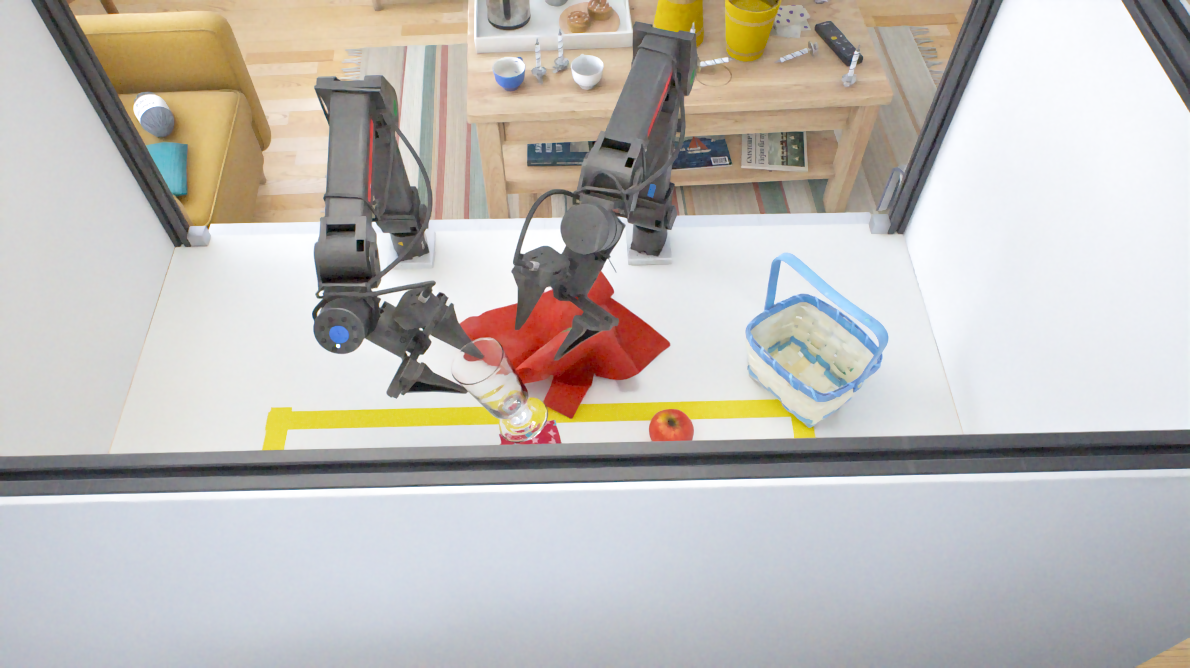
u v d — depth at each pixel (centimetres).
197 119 237.3
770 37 253.0
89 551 62.6
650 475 57.6
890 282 157.1
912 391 144.1
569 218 108.5
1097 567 71.2
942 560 68.9
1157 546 67.8
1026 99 118.0
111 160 139.6
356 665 87.8
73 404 127.7
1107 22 99.8
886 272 158.4
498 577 69.1
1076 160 106.5
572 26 248.8
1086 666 96.2
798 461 59.0
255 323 151.2
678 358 147.6
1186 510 62.3
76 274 129.2
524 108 235.1
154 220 153.3
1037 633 85.6
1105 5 100.1
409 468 58.6
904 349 148.9
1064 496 59.8
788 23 255.5
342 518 59.3
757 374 140.7
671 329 151.0
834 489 57.8
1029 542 66.4
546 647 84.7
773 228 164.3
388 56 321.2
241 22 333.3
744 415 141.3
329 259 110.6
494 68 236.2
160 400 142.4
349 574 67.7
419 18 335.3
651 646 85.4
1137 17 89.7
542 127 243.6
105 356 136.6
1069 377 109.0
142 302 148.5
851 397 140.2
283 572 67.0
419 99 308.3
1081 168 105.5
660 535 63.3
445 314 119.2
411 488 57.0
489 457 58.3
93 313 133.5
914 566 69.8
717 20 257.5
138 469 58.0
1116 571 72.0
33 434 118.3
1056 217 111.2
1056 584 74.2
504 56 247.5
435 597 72.4
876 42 327.7
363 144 115.0
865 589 73.9
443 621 77.5
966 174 136.7
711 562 67.8
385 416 140.9
